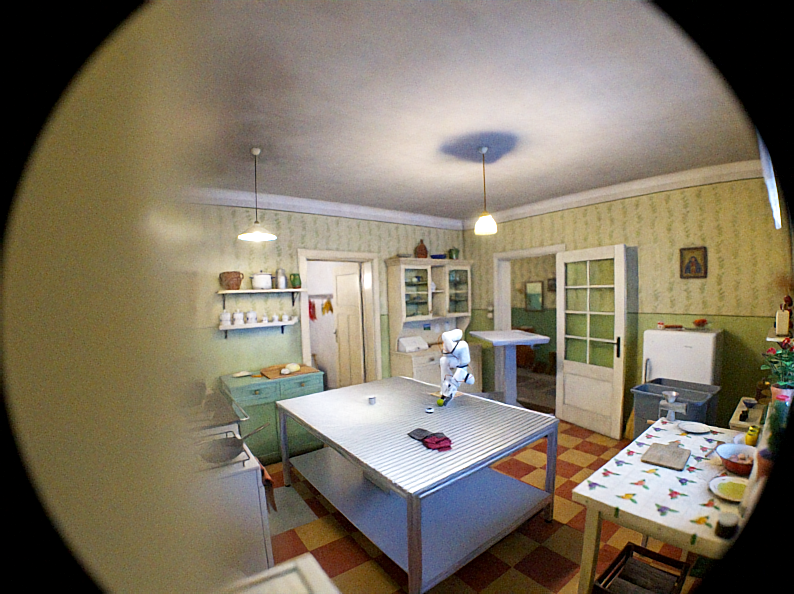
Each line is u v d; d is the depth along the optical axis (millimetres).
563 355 4215
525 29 1353
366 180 3398
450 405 2683
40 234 62
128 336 77
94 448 71
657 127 2196
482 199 4230
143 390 80
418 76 1722
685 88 1661
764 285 2606
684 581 1469
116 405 75
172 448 86
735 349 2840
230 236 3546
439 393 2977
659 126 2178
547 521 2328
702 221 3002
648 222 3413
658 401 2310
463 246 5560
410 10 1254
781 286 397
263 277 3555
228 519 121
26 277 60
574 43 1421
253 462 1700
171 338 88
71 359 68
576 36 1371
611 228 3734
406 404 2753
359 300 4803
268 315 3809
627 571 1619
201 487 96
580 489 1443
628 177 3329
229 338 3578
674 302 3269
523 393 5495
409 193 3893
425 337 5123
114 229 74
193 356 97
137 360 79
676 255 3223
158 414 83
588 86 1772
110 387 74
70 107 63
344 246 4325
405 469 1717
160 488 82
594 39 1377
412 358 4373
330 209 4198
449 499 2316
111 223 73
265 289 3577
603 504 1329
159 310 84
